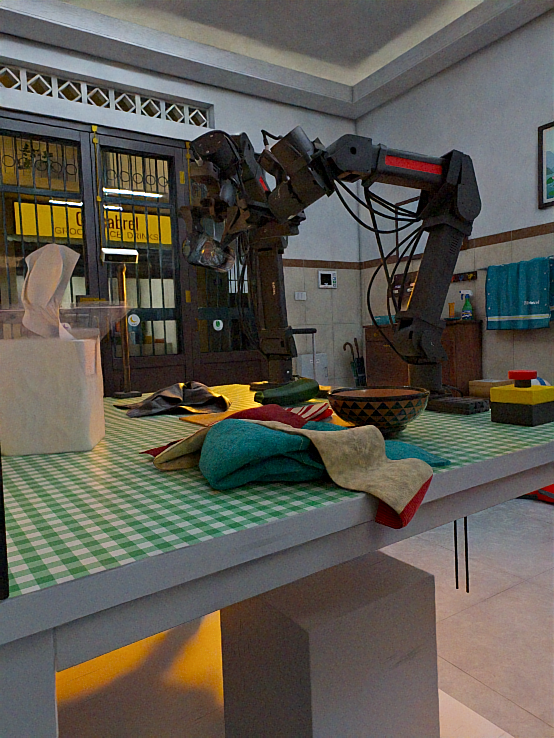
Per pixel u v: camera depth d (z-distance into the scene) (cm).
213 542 39.4
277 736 76.2
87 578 34.2
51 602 32.9
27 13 316.6
